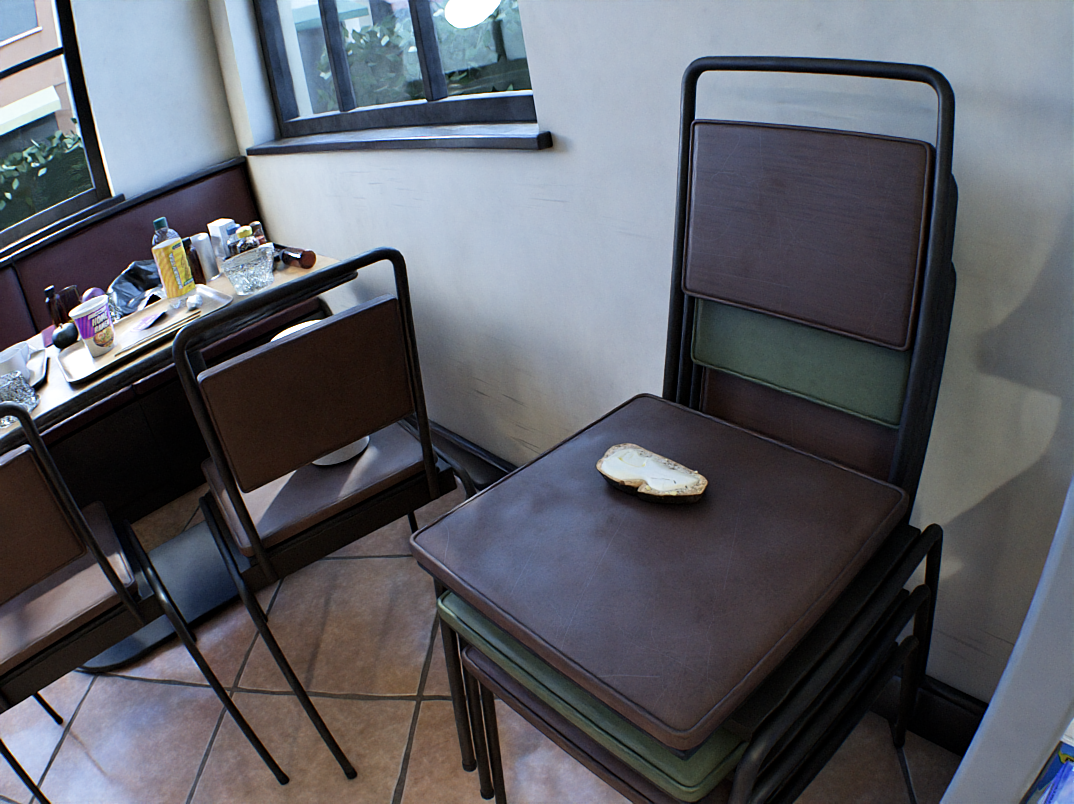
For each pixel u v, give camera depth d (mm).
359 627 1574
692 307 926
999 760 163
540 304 1424
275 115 2239
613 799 1120
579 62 1052
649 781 611
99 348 1298
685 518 720
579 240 1253
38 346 1514
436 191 1519
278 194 2235
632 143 1058
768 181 757
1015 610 870
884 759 1072
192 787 1197
